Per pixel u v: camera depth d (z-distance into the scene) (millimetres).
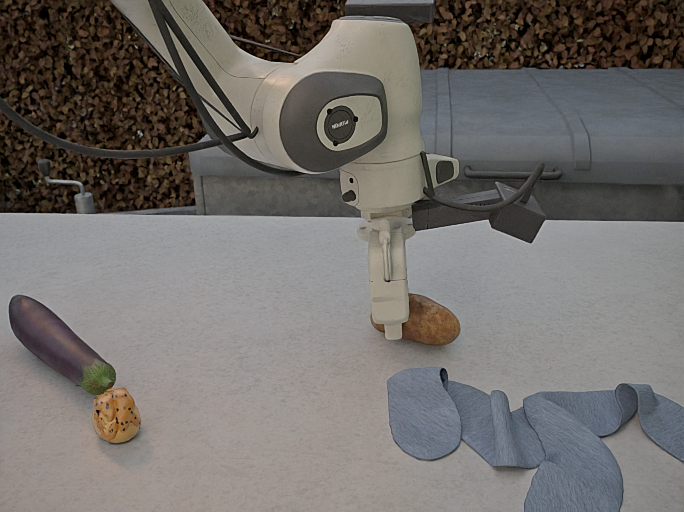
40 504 535
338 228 1081
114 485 553
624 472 554
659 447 581
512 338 754
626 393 621
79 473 567
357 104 580
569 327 774
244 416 634
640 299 833
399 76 617
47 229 1107
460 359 717
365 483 549
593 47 2546
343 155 587
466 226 1076
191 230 1088
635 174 1361
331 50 592
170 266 958
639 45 2774
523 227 670
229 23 2708
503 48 2580
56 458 585
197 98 516
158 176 2968
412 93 631
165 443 601
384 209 673
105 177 3126
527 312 809
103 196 3288
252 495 539
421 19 942
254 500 534
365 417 629
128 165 2960
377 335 767
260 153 617
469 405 637
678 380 672
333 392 667
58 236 1077
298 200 1511
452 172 714
